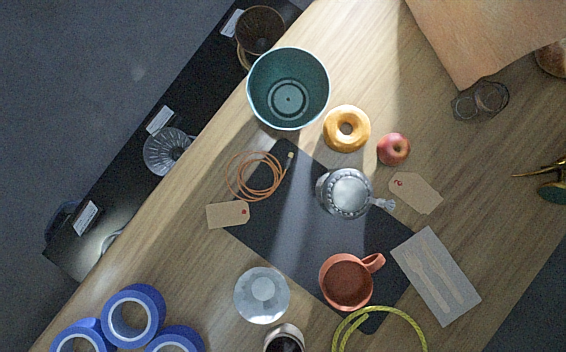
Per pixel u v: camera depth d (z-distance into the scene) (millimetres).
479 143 758
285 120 759
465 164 757
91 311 747
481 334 740
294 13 1050
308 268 745
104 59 1740
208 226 746
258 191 748
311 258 746
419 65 767
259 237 748
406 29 771
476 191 754
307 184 753
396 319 742
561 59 716
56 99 1733
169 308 747
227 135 763
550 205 751
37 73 1739
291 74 744
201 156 761
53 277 1693
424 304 743
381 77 766
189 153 762
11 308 1687
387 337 741
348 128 762
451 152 758
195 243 753
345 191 578
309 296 746
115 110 1728
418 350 739
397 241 746
